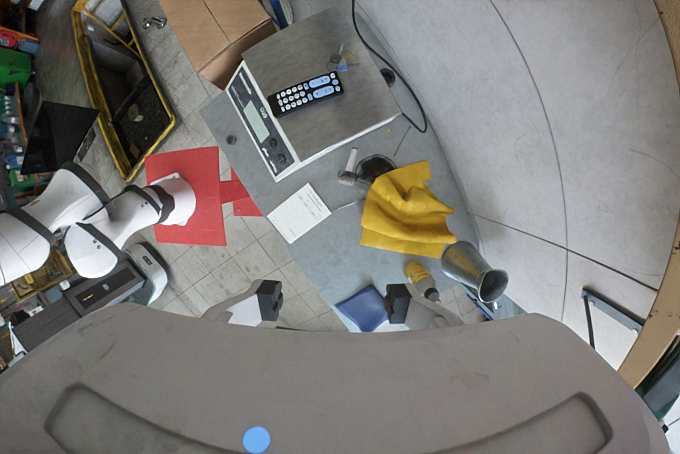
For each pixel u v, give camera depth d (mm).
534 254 314
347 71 326
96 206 239
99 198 244
